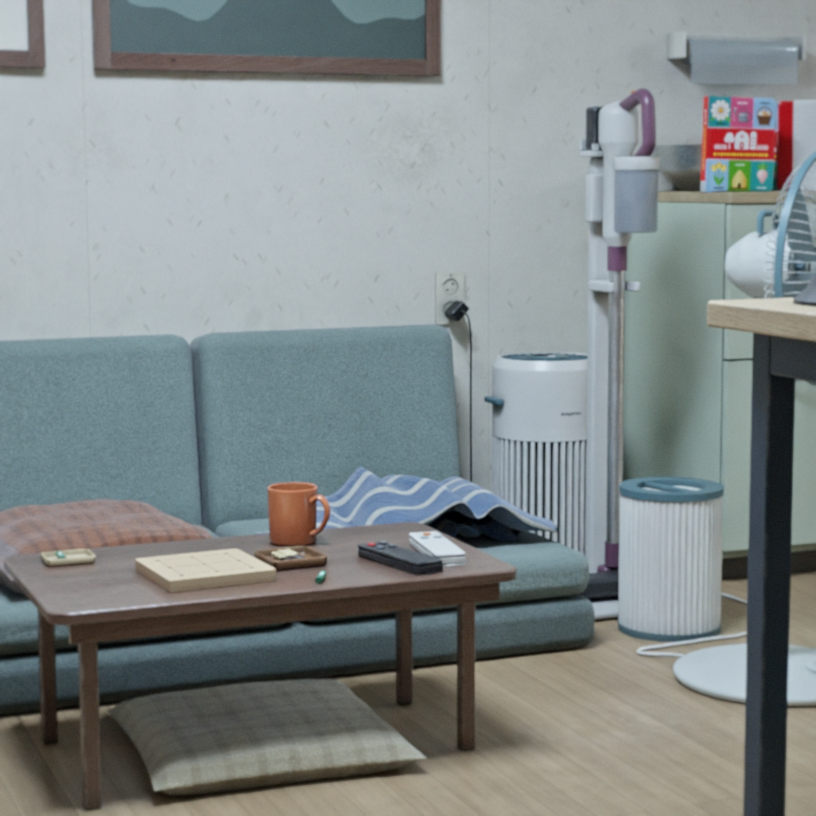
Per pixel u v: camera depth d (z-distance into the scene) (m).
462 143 4.007
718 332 3.821
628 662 3.269
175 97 3.745
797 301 1.572
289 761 2.604
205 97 3.770
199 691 2.885
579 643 3.346
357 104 3.901
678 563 3.391
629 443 4.213
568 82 4.090
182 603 2.491
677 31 4.182
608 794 2.572
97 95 3.683
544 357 3.911
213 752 2.597
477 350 4.083
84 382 3.575
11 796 2.575
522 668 3.231
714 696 3.036
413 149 3.964
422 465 3.844
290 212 3.872
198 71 3.757
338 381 3.779
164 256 3.777
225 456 3.679
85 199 3.699
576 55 4.089
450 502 3.310
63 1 3.634
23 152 3.639
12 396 3.520
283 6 3.796
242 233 3.836
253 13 3.773
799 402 3.881
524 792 2.581
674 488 3.455
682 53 4.109
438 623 3.227
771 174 3.882
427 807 2.521
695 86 4.218
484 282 4.069
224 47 3.758
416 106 3.954
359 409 3.794
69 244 3.697
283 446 3.727
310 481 3.746
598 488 3.743
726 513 3.843
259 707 2.789
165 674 3.036
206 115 3.775
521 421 3.864
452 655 3.245
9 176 3.634
